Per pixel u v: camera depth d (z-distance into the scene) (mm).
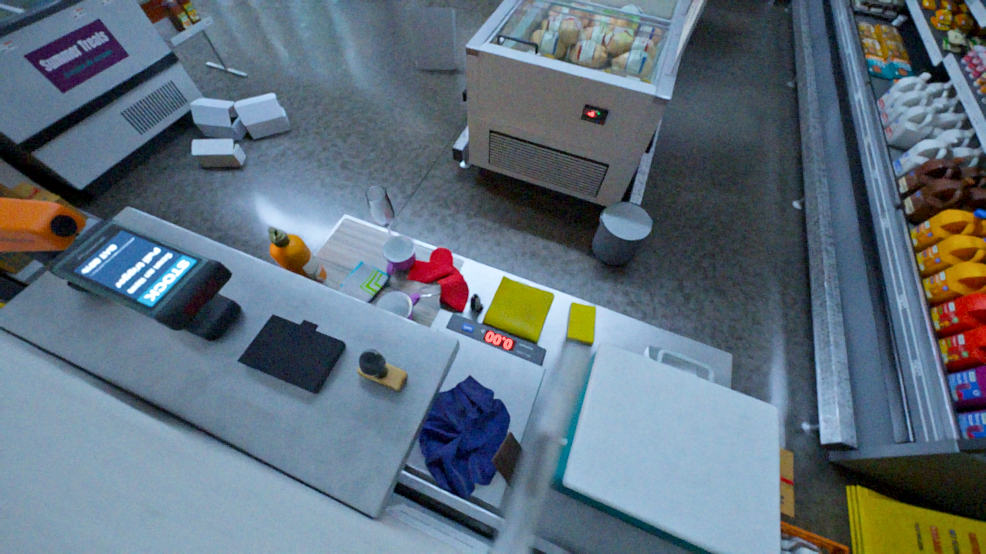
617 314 995
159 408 436
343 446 420
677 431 631
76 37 1918
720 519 567
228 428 425
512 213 2332
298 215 2259
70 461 196
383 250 990
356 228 1110
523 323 957
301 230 2201
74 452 209
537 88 1782
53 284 511
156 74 2298
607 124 1795
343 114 2775
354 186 2401
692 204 2431
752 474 601
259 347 459
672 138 2774
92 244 380
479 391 801
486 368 833
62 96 1945
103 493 178
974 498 1414
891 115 2249
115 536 148
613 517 754
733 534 558
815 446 1680
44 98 1886
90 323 484
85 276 359
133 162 2384
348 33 3376
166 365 459
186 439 359
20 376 308
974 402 1353
